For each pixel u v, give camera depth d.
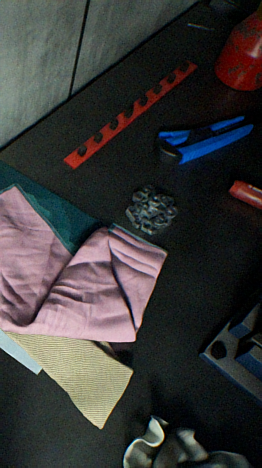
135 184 0.492
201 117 0.536
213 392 0.396
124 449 0.375
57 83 0.530
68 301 0.394
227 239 0.464
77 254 0.425
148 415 0.387
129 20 0.552
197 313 0.428
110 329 0.398
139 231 0.466
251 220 0.475
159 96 0.544
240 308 0.421
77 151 0.505
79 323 0.391
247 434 0.382
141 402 0.391
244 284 0.442
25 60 0.452
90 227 0.464
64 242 0.454
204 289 0.439
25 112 0.522
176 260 0.452
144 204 0.468
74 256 0.426
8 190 0.480
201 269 0.449
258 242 0.463
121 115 0.529
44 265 0.433
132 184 0.492
